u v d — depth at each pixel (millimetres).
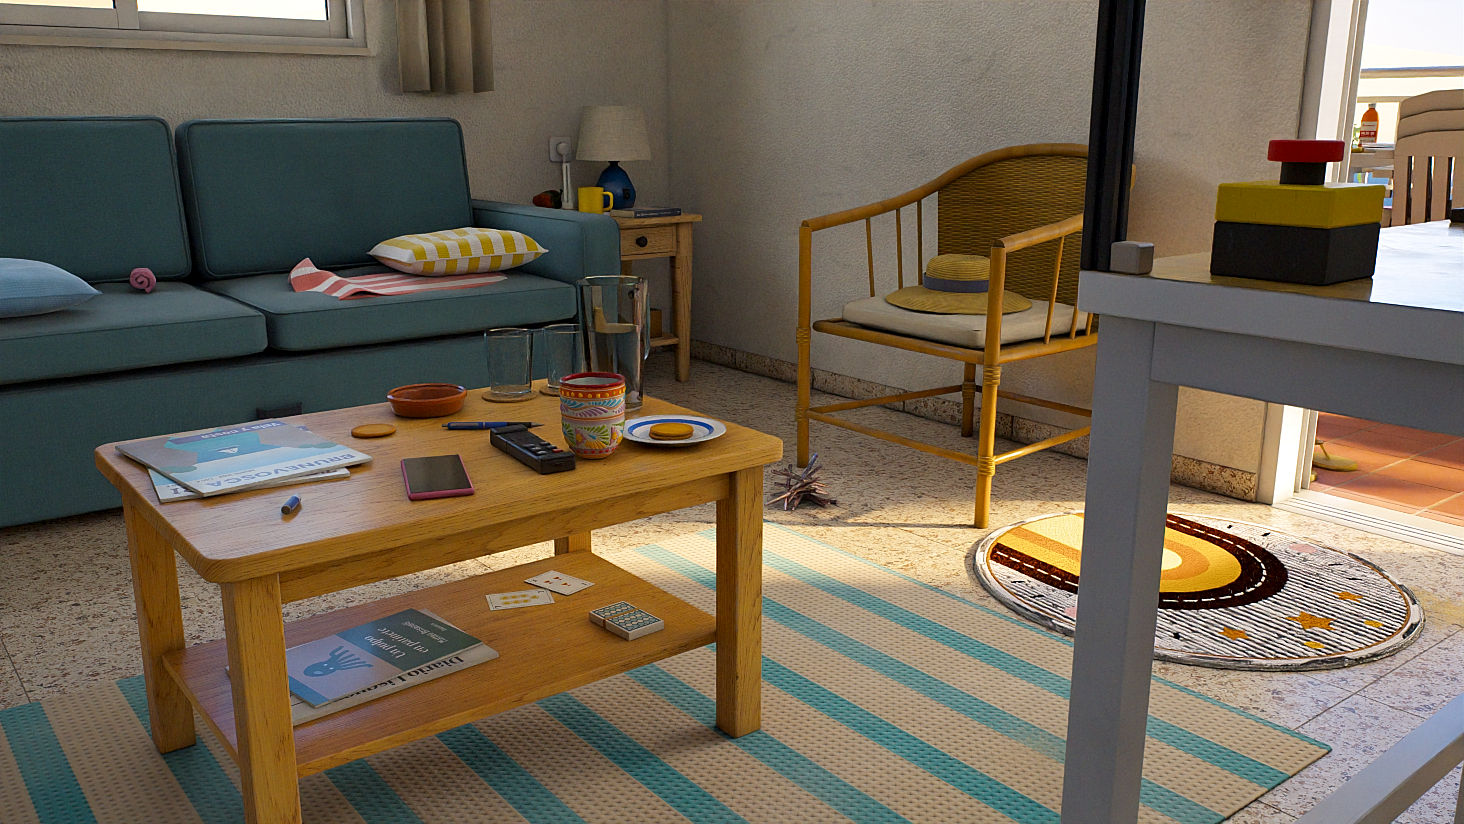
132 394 2560
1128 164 726
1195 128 2724
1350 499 2772
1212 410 2793
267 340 2738
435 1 3594
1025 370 3204
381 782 1580
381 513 1312
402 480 1432
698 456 1534
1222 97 2663
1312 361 654
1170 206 2801
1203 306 687
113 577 2293
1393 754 1235
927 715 1759
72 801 1536
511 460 1515
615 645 1645
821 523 2603
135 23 3222
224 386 2673
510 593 1822
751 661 1678
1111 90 711
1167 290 703
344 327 2808
